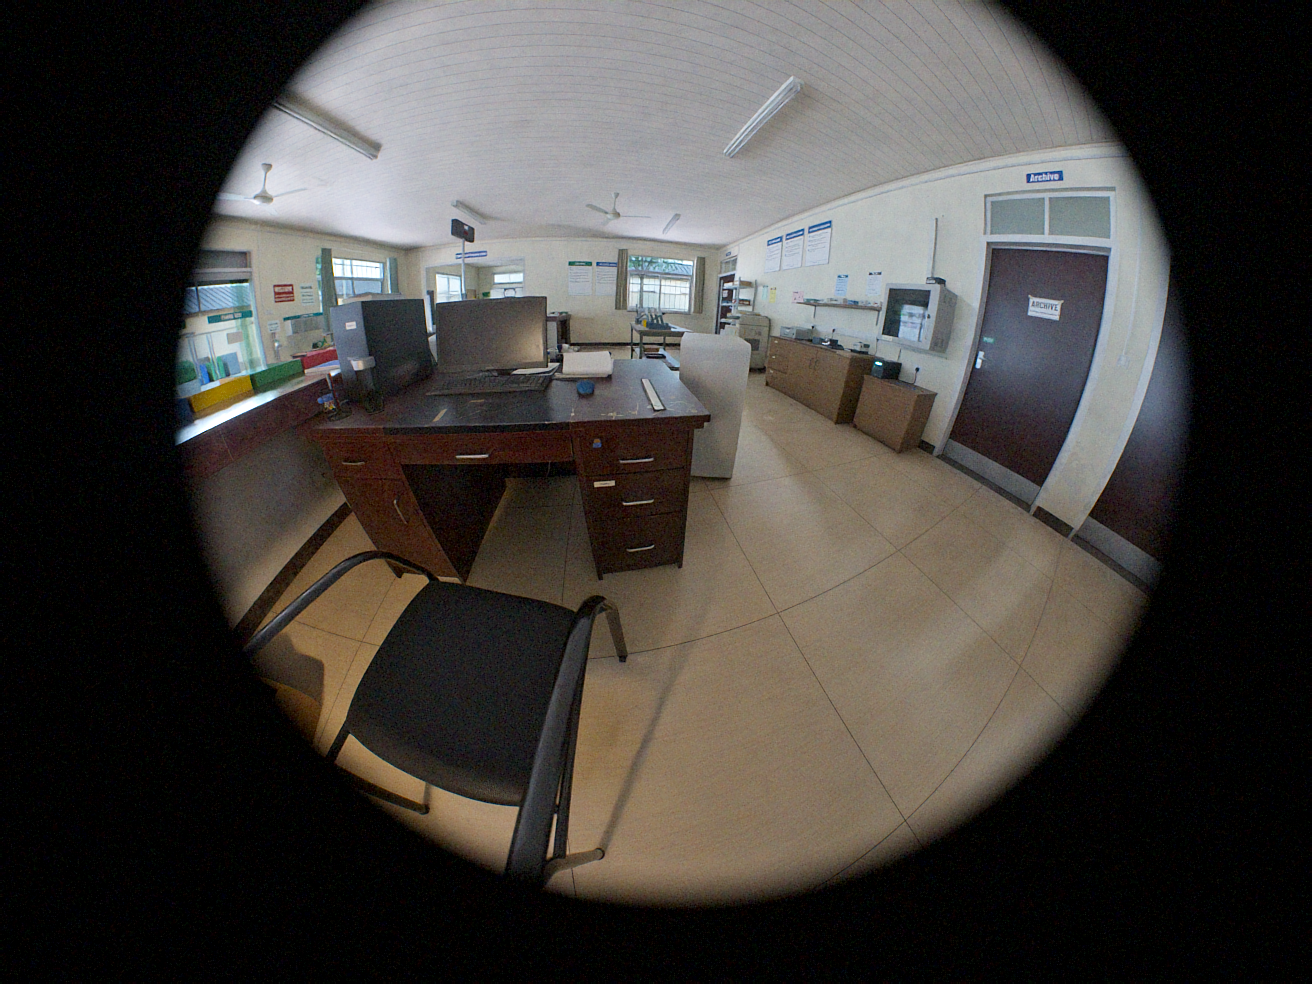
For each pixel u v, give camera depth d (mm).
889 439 2077
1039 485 1054
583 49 835
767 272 4578
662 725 442
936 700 364
